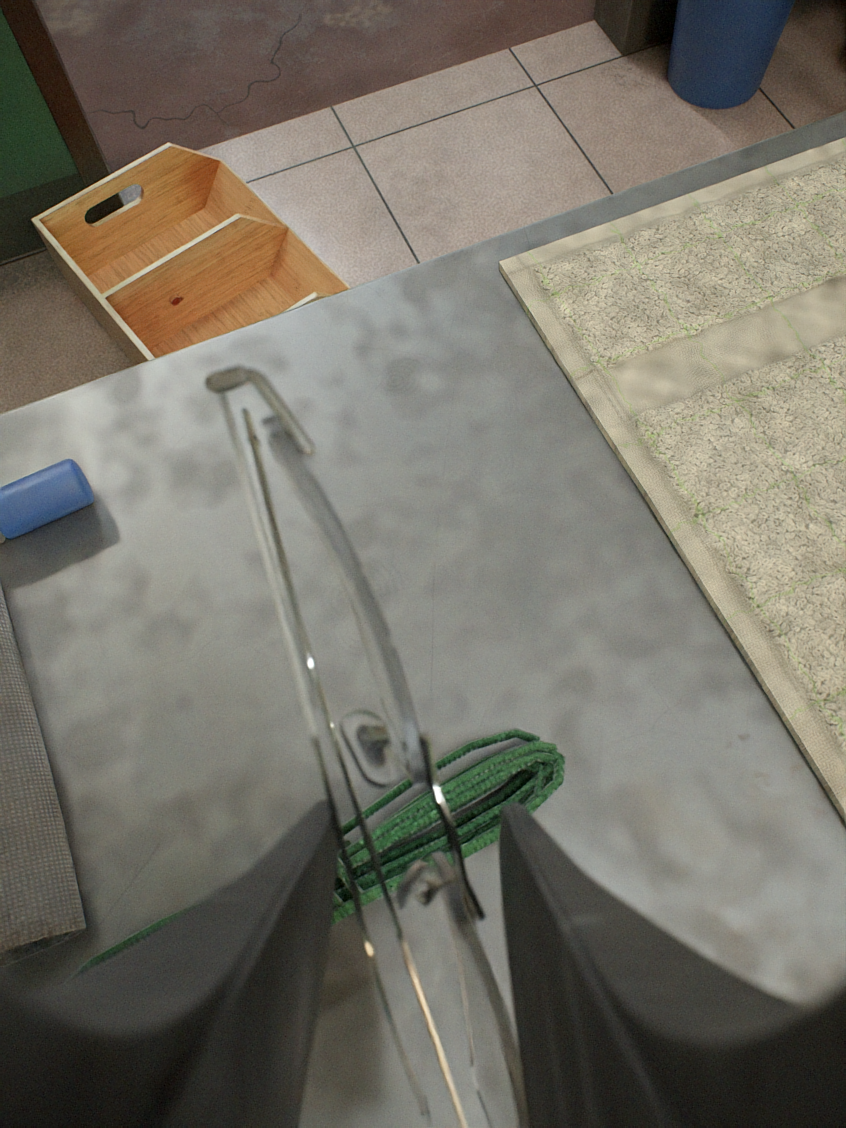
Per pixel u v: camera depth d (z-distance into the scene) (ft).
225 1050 0.249
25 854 0.820
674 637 0.932
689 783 0.871
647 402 1.036
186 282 4.263
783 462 0.996
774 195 1.159
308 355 1.097
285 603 0.963
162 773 0.892
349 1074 0.779
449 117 5.066
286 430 0.404
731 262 1.116
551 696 0.911
